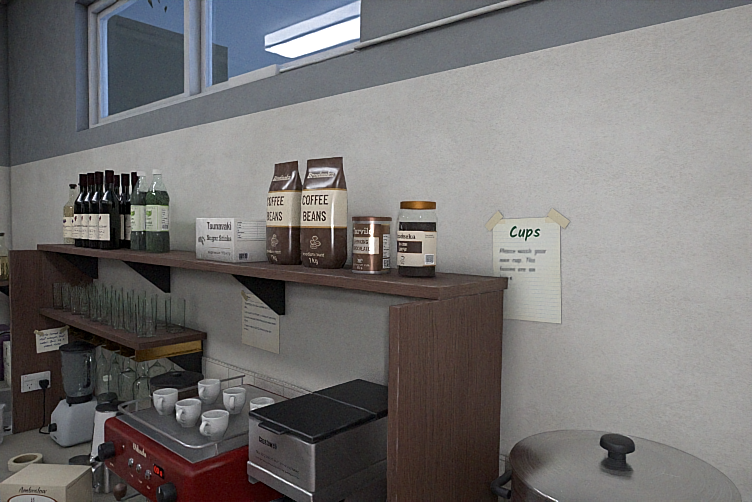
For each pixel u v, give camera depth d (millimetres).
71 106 2769
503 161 1128
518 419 1121
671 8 909
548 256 1066
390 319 873
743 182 848
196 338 1907
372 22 1363
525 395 1109
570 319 1041
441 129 1231
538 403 1090
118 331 1936
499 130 1132
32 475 1694
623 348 976
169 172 2093
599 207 998
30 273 2388
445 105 1221
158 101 2325
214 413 1281
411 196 1294
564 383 1052
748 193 844
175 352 1868
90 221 2074
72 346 2293
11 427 2568
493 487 857
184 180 2017
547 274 1068
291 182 1371
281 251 1380
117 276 2446
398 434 872
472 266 1185
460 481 1020
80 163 2708
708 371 887
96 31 2745
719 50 864
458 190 1204
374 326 1388
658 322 936
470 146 1180
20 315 2366
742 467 859
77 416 2260
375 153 1369
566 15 1029
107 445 1326
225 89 1923
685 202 903
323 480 1024
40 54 3070
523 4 1088
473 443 1049
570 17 1024
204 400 1491
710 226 880
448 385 975
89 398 2327
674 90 909
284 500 1082
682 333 911
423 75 1260
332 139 1473
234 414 1414
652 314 942
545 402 1080
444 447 974
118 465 1322
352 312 1440
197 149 1949
